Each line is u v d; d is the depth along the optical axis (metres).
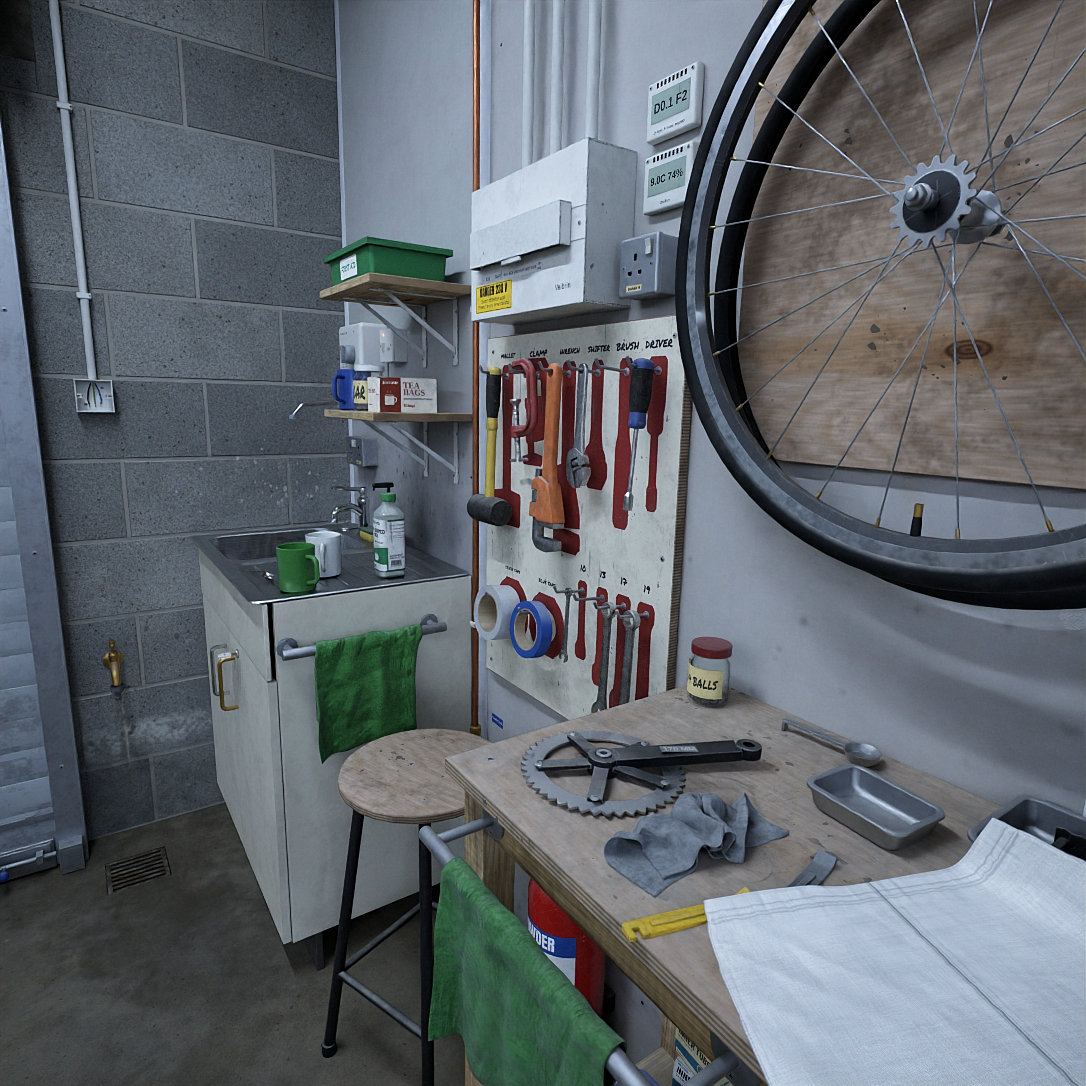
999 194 0.666
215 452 2.067
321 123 2.078
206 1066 1.371
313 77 2.044
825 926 0.548
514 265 1.217
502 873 0.813
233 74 1.929
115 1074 1.351
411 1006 1.517
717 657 0.936
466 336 1.579
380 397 1.474
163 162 1.871
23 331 1.688
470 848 0.816
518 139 1.340
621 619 1.186
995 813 0.655
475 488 1.537
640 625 1.147
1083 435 0.629
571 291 1.092
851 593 0.851
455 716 1.702
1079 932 0.543
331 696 1.444
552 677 1.381
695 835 0.623
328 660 1.424
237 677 1.710
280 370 2.132
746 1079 0.483
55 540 1.878
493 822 0.760
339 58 2.046
